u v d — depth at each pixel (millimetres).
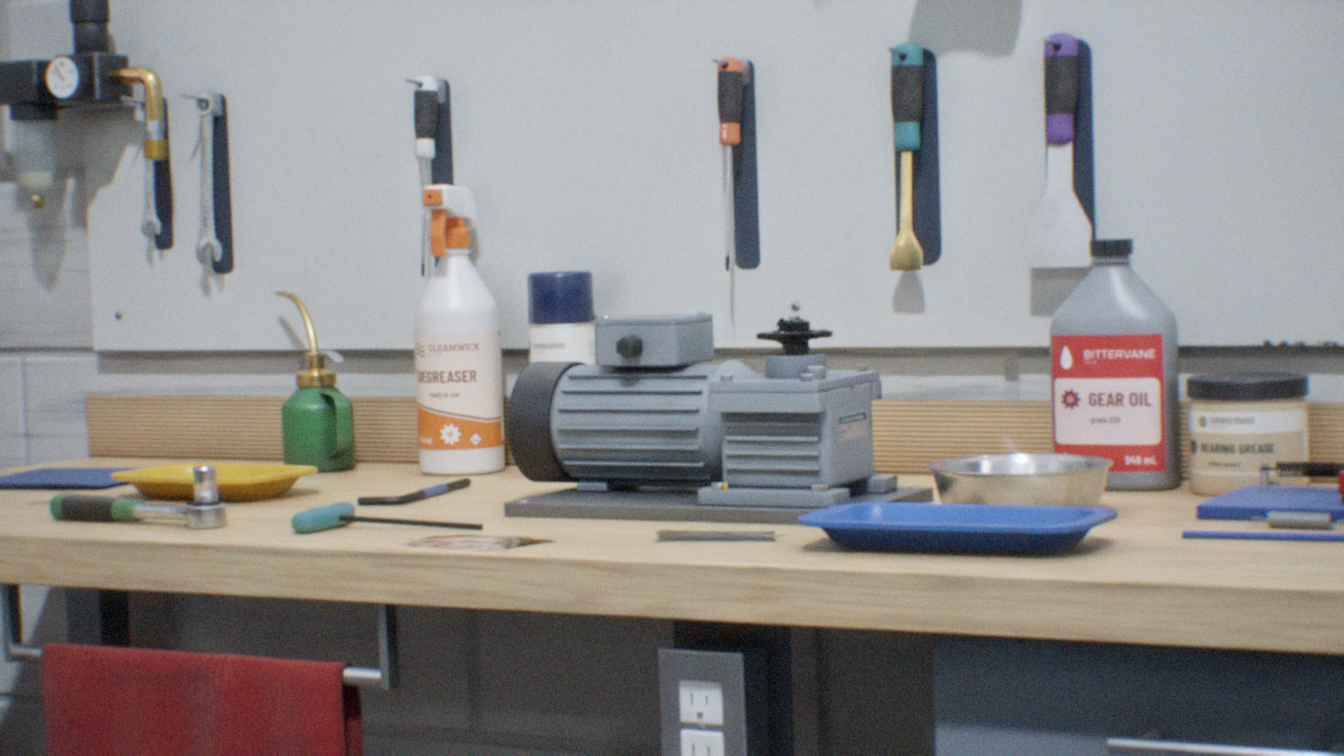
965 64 2416
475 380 2604
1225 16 2295
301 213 2797
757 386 2143
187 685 2195
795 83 2502
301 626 2866
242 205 2835
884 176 2464
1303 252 2277
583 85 2616
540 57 2638
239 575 2126
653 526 2140
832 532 1949
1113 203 2357
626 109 2594
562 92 2629
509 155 2665
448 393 2601
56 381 3013
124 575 2186
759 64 2519
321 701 2123
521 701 2733
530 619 2720
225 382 2894
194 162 2863
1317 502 2050
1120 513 2121
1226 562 1822
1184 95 2318
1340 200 2258
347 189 2766
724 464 2184
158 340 2906
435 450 2612
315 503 2401
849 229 2486
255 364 2872
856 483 2223
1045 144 2384
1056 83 2344
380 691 2821
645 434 2255
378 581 2059
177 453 2910
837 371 2244
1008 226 2408
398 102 2726
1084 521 1884
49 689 2266
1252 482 2194
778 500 2141
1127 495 2245
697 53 2551
